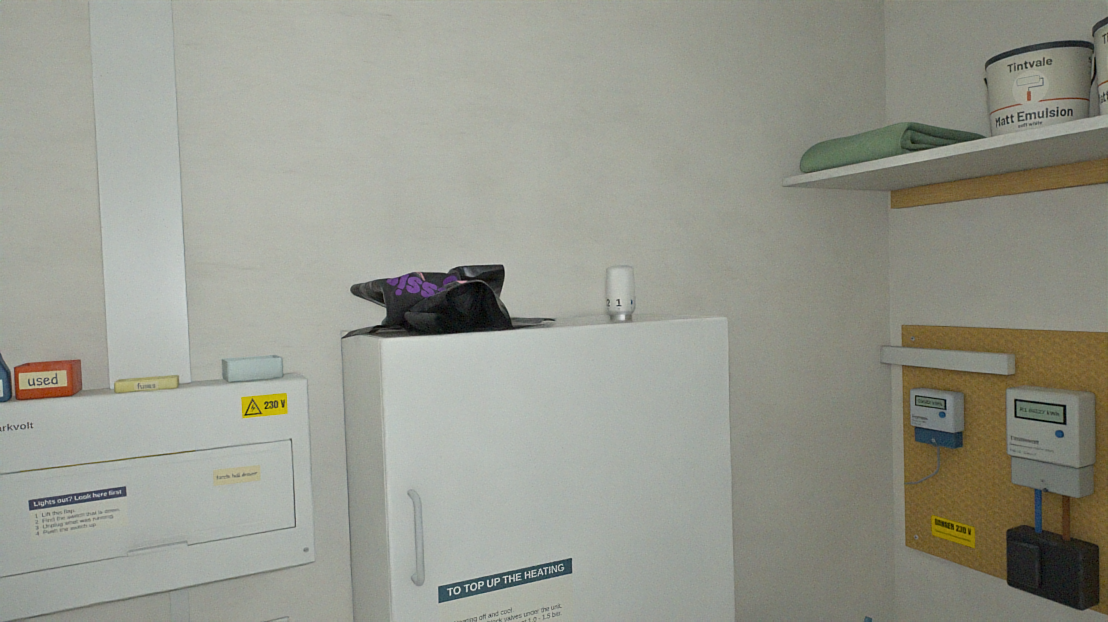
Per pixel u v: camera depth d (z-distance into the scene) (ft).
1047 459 4.461
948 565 5.352
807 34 5.258
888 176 4.730
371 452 3.272
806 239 5.284
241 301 3.590
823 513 5.402
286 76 3.669
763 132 5.085
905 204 5.420
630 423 3.572
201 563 3.245
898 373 5.653
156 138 3.299
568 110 4.390
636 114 4.609
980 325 5.053
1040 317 4.697
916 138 4.416
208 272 3.522
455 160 4.074
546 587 3.376
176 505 3.203
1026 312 4.773
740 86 4.987
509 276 4.234
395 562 3.056
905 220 5.537
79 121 3.277
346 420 3.758
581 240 4.444
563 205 4.385
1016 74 4.076
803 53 5.243
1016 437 4.622
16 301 3.182
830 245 5.393
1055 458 4.419
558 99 4.359
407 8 3.939
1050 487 4.477
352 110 3.816
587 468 3.467
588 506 3.472
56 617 3.266
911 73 5.435
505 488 3.277
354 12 3.813
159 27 3.298
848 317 5.489
